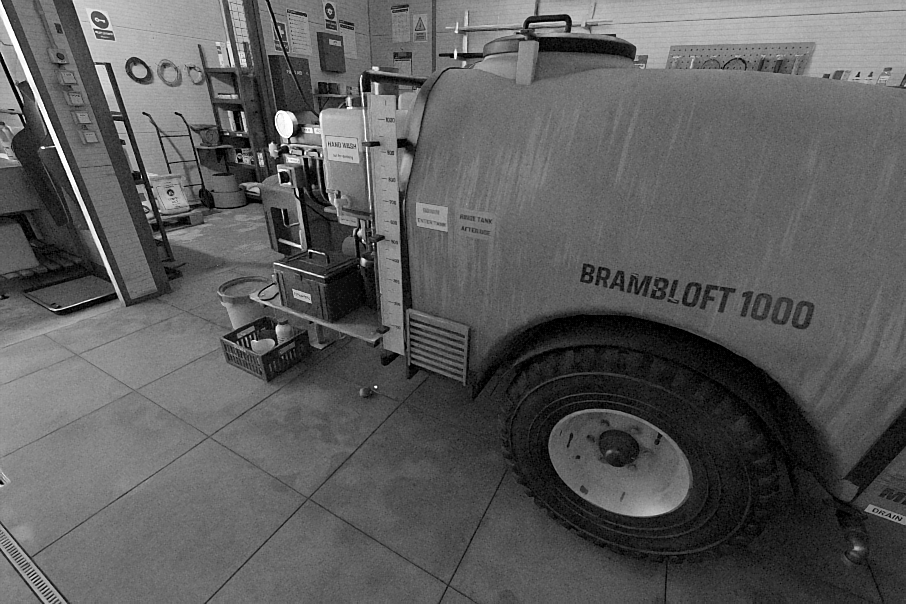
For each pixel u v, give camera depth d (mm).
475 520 1390
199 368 2107
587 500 1259
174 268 3190
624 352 1021
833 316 776
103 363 2118
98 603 1128
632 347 966
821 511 1467
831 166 785
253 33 2979
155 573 1203
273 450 1635
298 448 1649
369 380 2064
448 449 1671
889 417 783
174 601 1139
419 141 1104
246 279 2534
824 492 1541
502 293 1106
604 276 937
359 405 1893
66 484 1463
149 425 1735
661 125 870
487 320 1178
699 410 949
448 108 1067
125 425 1731
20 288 2873
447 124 1067
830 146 787
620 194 895
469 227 1057
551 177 947
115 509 1382
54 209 2796
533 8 3226
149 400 1876
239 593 1162
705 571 1261
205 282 3068
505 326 1155
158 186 4087
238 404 1871
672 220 870
